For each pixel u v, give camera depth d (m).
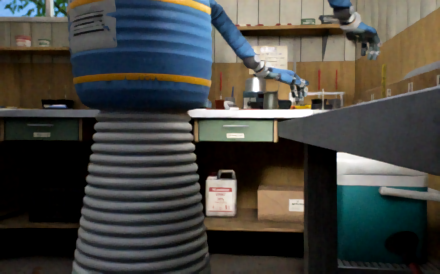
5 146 3.071
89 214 1.311
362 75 2.707
